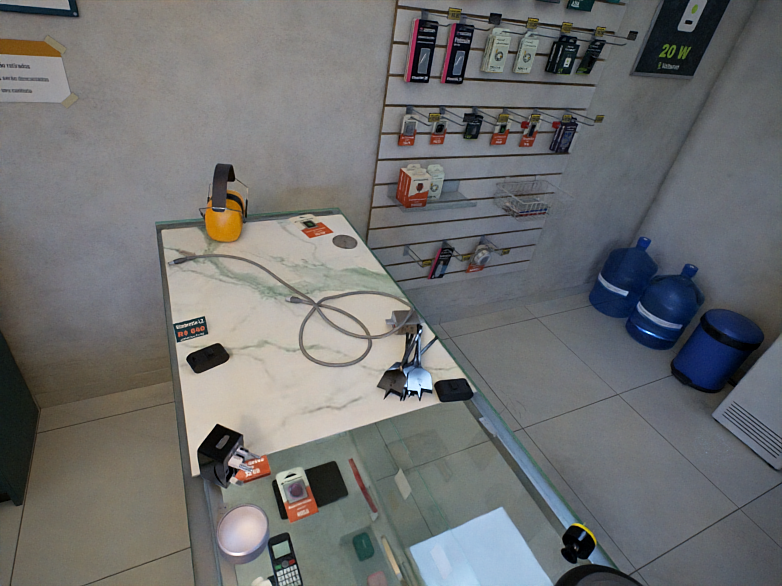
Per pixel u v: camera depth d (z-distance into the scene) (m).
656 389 2.250
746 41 2.122
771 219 2.133
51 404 1.727
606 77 1.945
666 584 1.486
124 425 1.709
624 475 1.812
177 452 1.647
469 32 1.536
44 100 1.186
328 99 1.498
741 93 2.169
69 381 1.704
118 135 1.304
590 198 2.377
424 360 0.849
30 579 1.275
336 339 0.865
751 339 2.075
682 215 2.500
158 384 1.885
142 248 1.526
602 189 2.375
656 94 2.133
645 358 2.441
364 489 0.870
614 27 1.790
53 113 1.211
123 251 1.505
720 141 2.279
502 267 2.373
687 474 1.856
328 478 1.365
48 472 1.528
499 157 1.929
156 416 1.759
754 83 2.117
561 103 1.900
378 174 1.726
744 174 2.206
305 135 1.536
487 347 2.347
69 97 1.204
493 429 0.733
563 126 1.924
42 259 1.413
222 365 0.775
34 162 1.257
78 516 1.426
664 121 2.269
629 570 1.508
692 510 1.723
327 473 1.378
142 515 1.453
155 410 1.781
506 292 2.548
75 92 1.205
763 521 1.724
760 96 2.103
